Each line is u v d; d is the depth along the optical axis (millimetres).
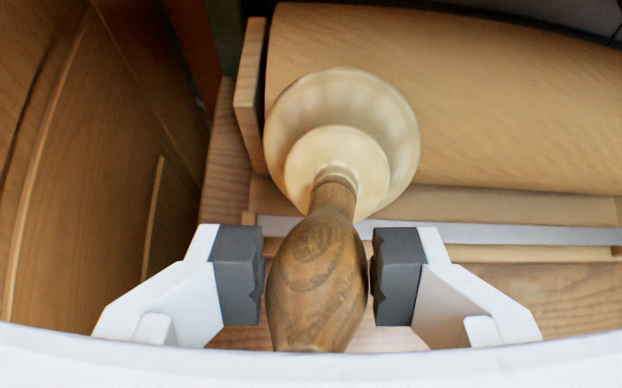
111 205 420
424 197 430
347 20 298
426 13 317
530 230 370
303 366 52
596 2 434
